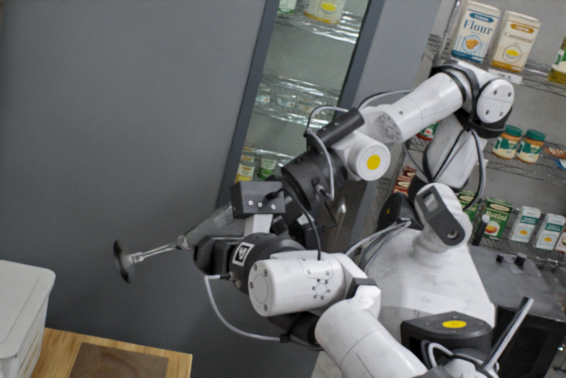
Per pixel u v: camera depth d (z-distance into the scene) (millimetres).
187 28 1499
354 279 786
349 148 1107
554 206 3842
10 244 1724
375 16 1478
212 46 1514
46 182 1653
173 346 1842
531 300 786
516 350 1046
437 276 1057
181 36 1506
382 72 1532
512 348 1047
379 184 3748
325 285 795
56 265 1746
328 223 1685
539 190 3797
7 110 1581
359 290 770
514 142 3084
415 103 1150
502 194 3799
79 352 1494
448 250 1083
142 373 1484
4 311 1234
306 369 1866
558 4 3375
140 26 1499
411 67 1526
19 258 1740
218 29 1499
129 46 1517
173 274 1752
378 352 678
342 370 709
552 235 3324
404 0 1468
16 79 1551
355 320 719
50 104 1574
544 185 3785
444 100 1155
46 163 1633
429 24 1487
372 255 1127
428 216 1008
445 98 1155
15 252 1733
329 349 725
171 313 1800
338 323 723
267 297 776
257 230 919
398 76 1535
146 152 1618
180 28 1499
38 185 1657
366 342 693
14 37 1513
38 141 1611
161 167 1633
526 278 1128
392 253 1109
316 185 1093
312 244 1155
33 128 1598
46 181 1652
